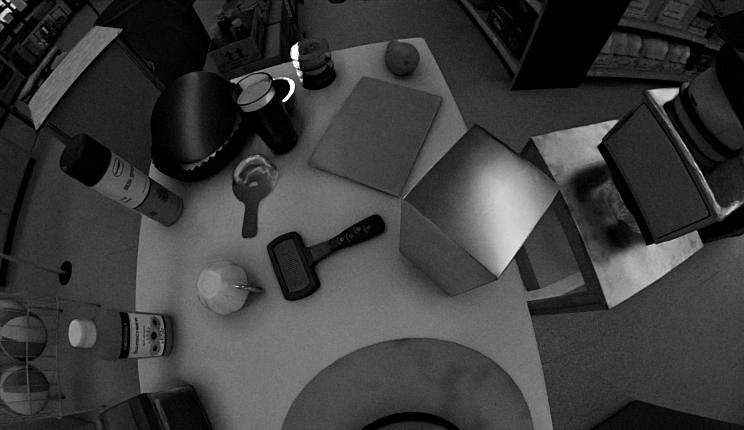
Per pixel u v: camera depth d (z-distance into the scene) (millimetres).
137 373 1027
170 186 483
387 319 378
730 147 230
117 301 1161
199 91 486
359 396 333
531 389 326
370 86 509
